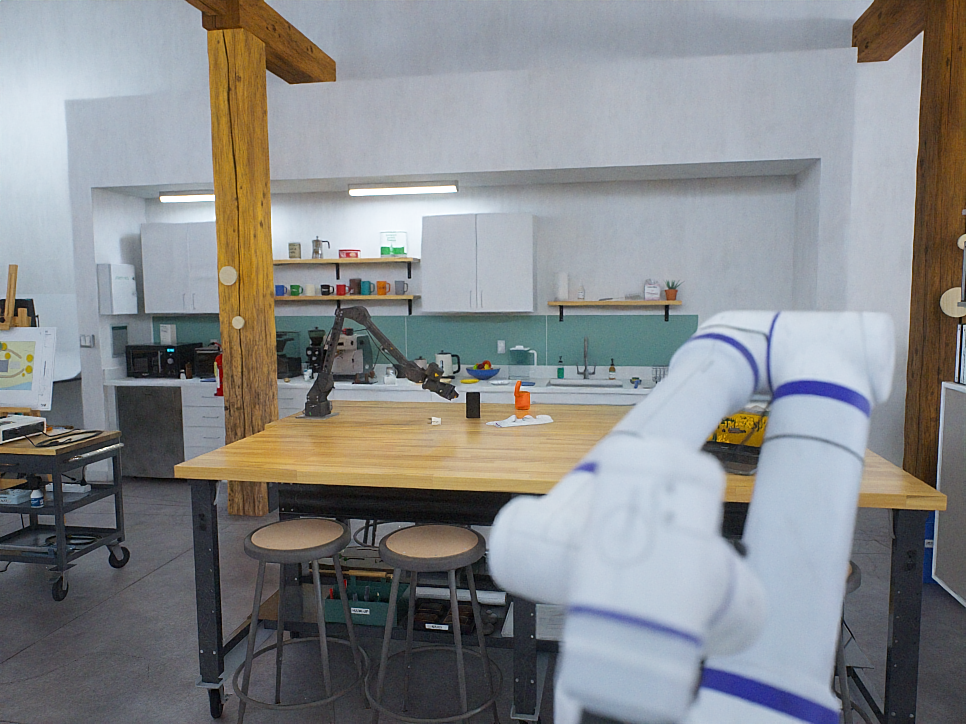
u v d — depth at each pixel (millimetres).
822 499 891
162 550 4266
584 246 5659
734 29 5529
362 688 2584
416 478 2249
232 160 4697
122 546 4003
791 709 782
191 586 3730
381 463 2410
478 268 5497
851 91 4611
